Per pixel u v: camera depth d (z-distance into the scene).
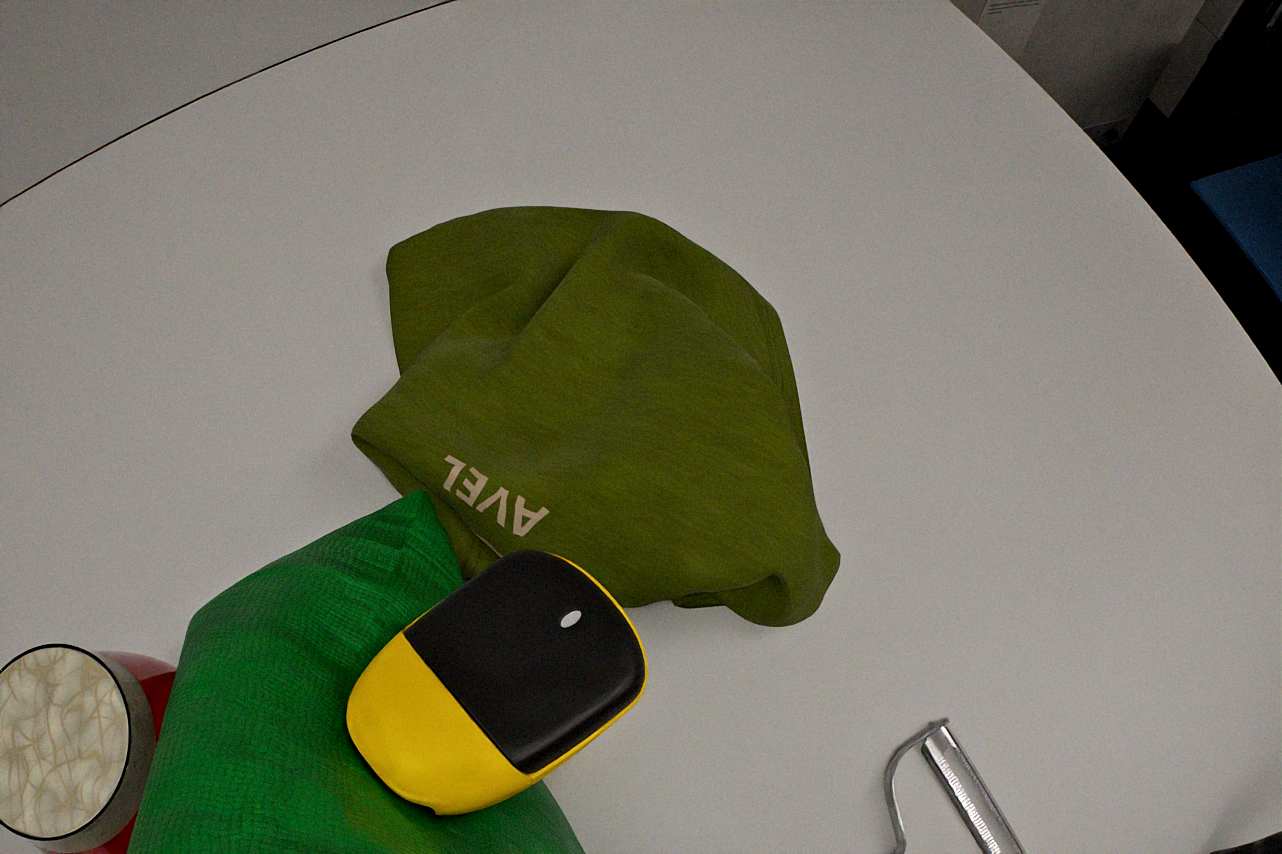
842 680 0.462
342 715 0.300
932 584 0.474
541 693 0.299
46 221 0.541
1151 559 0.480
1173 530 0.485
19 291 0.526
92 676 0.281
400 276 0.507
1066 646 0.466
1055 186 0.551
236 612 0.310
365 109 0.558
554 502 0.435
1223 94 1.493
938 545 0.480
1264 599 0.475
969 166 0.552
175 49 0.515
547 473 0.440
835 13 0.593
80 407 0.502
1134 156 1.613
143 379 0.505
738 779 0.450
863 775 0.450
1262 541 0.484
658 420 0.443
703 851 0.441
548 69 0.567
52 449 0.495
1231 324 0.527
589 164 0.543
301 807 0.239
